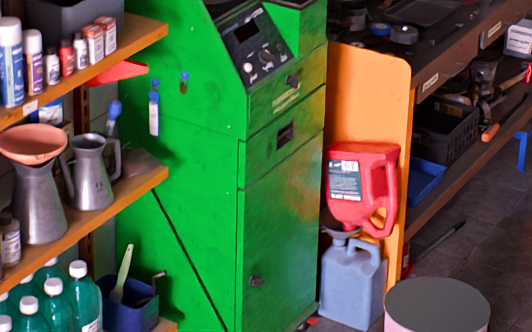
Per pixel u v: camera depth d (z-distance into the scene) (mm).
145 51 4001
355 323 4628
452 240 5144
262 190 4075
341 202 4496
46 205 3564
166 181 4130
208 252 4135
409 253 5060
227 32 3911
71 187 3724
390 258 4644
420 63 4475
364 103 4489
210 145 3989
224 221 4059
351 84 4491
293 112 4127
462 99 5476
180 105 3999
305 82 4145
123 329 4060
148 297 4019
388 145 4465
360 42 4528
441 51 4562
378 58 4402
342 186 4481
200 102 3955
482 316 4135
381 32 4667
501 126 5382
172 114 4027
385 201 4451
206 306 4184
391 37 4623
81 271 3809
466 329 4075
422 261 5014
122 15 3711
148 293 4135
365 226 4514
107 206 3754
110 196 3764
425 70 4451
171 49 3946
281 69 4010
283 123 4088
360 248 4676
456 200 5407
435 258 5033
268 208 4135
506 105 5547
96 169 3716
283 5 4031
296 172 4239
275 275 4284
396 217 4573
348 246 4602
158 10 3924
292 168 4209
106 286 4195
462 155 5167
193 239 4151
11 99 3307
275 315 4351
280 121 4069
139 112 4094
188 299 4215
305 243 4415
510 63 5906
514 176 5584
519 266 4994
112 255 4322
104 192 3741
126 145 3865
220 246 4101
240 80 3858
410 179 4991
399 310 4156
